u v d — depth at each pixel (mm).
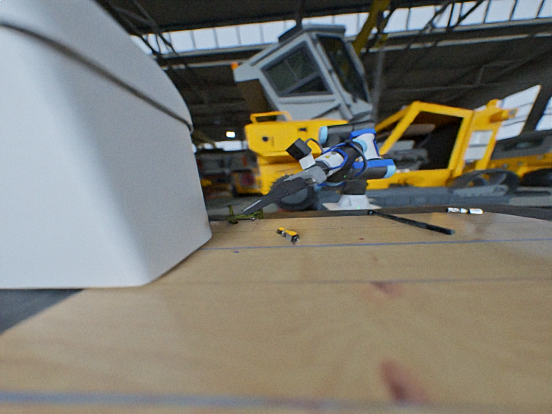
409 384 56
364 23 3542
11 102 71
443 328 76
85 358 70
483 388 54
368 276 119
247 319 86
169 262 137
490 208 334
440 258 139
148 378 61
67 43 69
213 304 98
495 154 6113
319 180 185
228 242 204
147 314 93
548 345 66
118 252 102
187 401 54
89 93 83
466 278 111
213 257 163
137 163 109
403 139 2596
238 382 59
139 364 66
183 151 158
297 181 202
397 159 2126
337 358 65
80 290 122
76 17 74
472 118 1804
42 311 102
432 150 2363
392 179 2151
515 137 5426
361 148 260
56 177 84
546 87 6894
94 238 98
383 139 2441
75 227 96
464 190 1650
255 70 1631
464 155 1953
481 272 117
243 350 70
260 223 295
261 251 172
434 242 173
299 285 112
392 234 204
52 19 66
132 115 106
